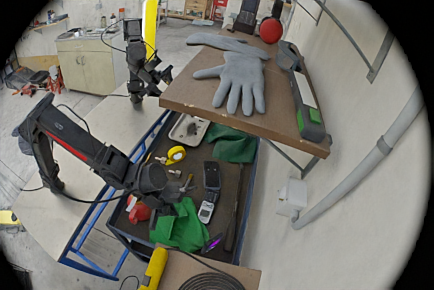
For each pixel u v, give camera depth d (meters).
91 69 1.841
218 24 4.943
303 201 0.395
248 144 0.897
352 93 0.294
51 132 0.303
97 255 1.189
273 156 0.798
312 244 0.309
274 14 0.494
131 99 0.938
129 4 1.530
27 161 1.492
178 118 0.981
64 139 0.326
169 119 0.938
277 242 0.473
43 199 0.568
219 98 0.309
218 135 0.885
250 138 0.896
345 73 0.326
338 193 0.258
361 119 0.257
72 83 2.058
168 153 0.787
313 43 0.555
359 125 0.261
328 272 0.226
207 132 0.941
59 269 1.026
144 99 0.979
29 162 1.492
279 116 0.328
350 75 0.304
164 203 0.547
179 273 0.460
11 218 1.024
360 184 0.229
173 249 0.474
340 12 0.335
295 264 0.337
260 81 0.361
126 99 0.963
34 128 0.312
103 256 1.196
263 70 0.434
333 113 0.366
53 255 0.462
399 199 0.141
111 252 1.230
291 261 0.358
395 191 0.151
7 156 1.449
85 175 0.671
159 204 0.524
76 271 1.065
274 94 0.372
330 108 0.385
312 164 0.414
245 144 0.874
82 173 0.673
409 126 0.140
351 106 0.294
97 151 0.400
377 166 0.198
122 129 0.835
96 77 1.920
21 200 0.533
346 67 0.321
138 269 1.200
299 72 0.437
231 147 0.865
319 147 0.299
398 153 0.158
